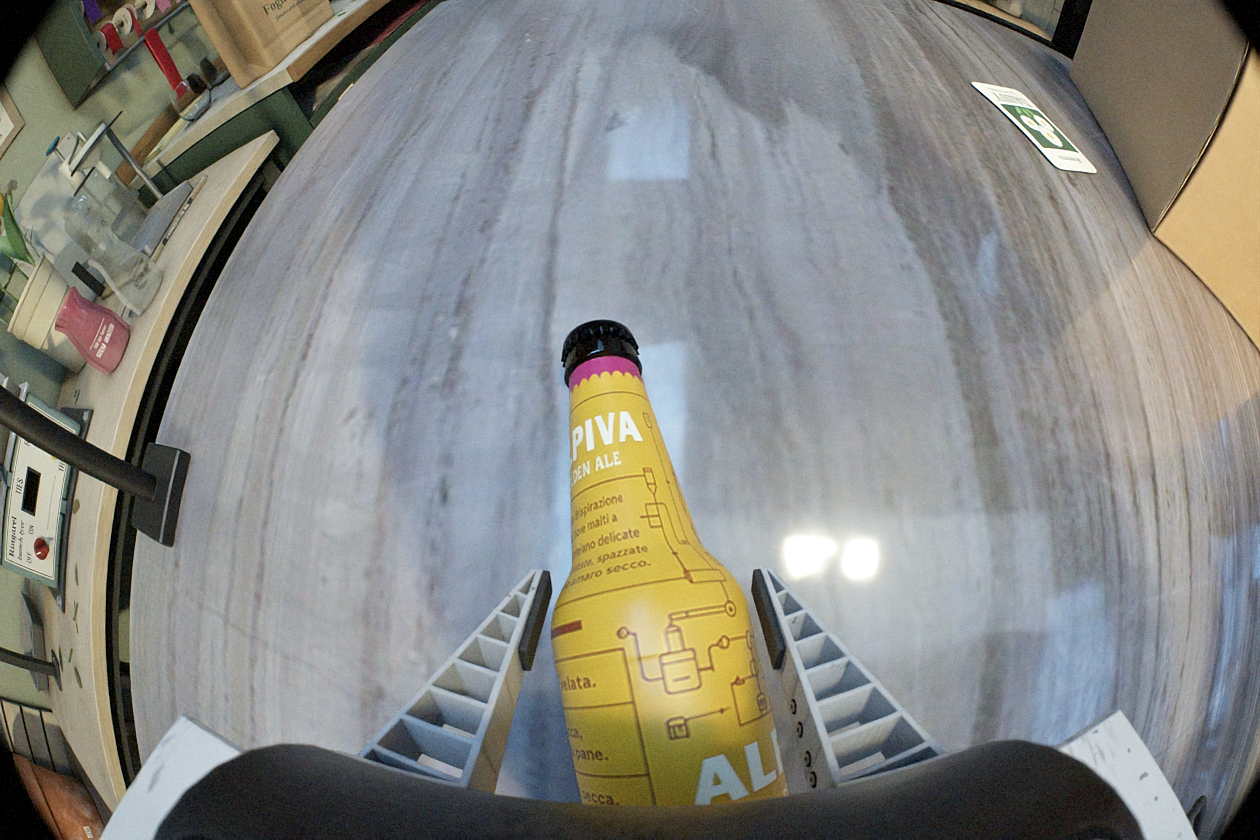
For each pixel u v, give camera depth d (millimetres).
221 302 245
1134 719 91
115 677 262
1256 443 112
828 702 75
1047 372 165
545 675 145
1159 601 111
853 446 164
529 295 204
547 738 136
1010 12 444
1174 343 158
